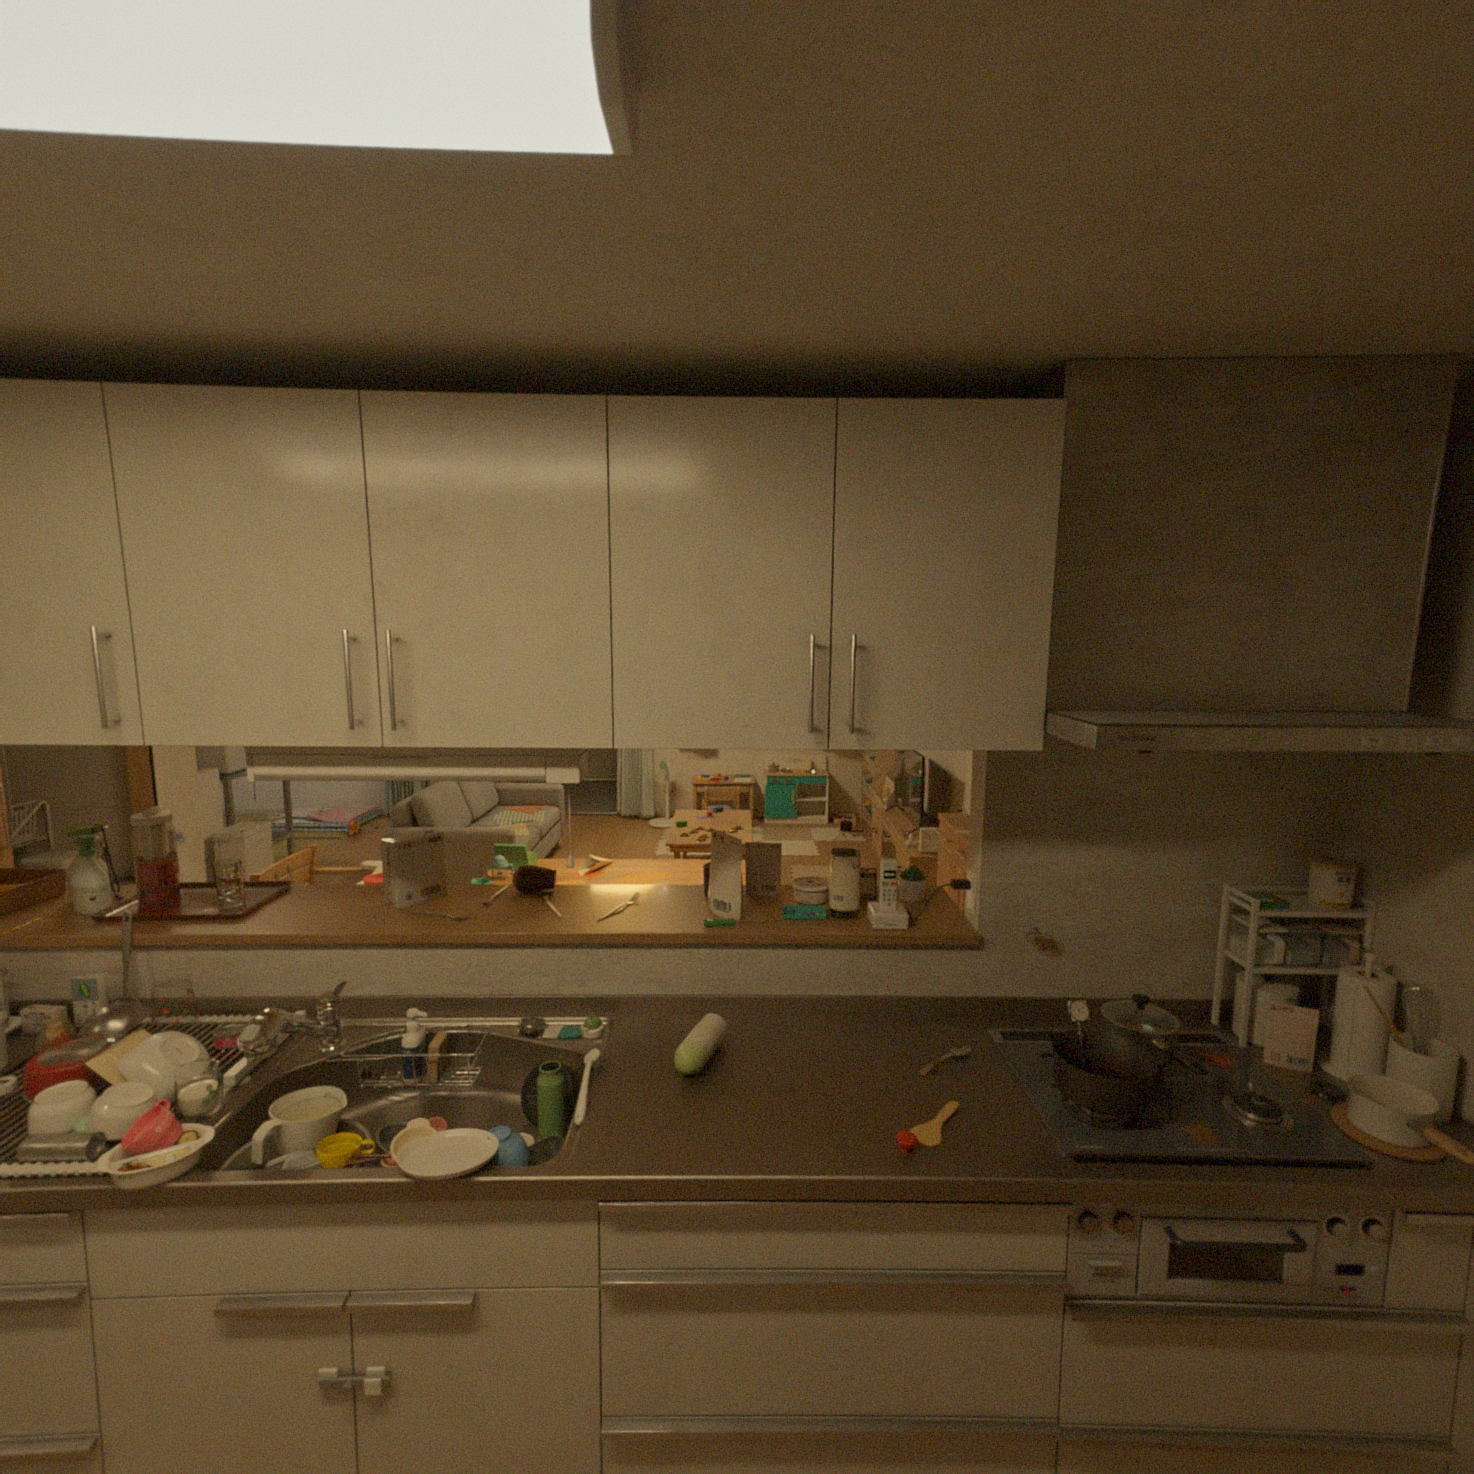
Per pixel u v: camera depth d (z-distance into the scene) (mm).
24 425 1569
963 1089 1810
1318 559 1653
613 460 1587
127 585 1615
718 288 1271
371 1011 2134
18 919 2191
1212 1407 1619
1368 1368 1608
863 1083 1828
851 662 1609
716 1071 1871
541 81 697
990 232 1091
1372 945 1978
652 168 944
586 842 6930
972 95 817
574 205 1028
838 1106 1741
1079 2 701
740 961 2134
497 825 5957
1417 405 1611
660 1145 1608
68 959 2115
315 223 1091
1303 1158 1592
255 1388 1593
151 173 986
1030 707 1667
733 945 2128
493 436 1578
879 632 1641
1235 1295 1579
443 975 2132
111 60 693
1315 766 2070
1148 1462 1636
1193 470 1625
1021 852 2097
